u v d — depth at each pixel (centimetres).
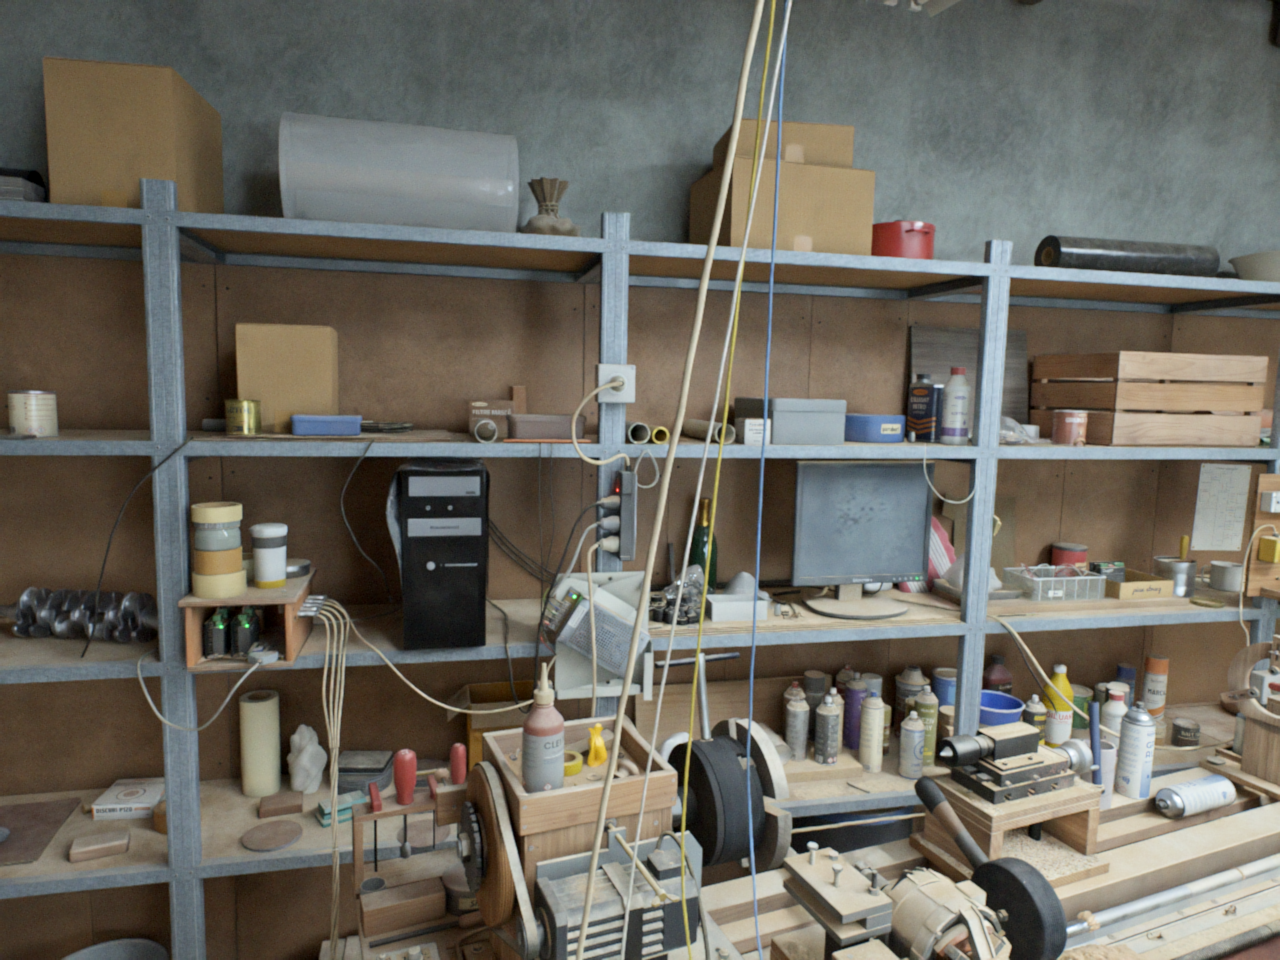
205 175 188.2
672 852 114.3
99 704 210.4
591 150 225.7
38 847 184.2
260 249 198.3
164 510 170.4
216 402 208.8
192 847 179.2
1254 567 235.2
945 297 251.7
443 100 215.7
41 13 193.7
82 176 168.6
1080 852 168.9
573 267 216.2
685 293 233.0
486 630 201.7
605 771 131.3
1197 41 264.8
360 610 217.0
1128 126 262.6
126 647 182.9
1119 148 262.7
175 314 166.8
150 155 170.1
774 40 233.8
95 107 167.6
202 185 186.4
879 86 242.3
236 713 218.2
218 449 171.3
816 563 217.0
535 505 230.1
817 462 213.6
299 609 180.7
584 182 226.2
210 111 191.2
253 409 177.7
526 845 116.5
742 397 227.3
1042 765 164.6
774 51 234.1
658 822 124.6
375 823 156.7
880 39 240.8
